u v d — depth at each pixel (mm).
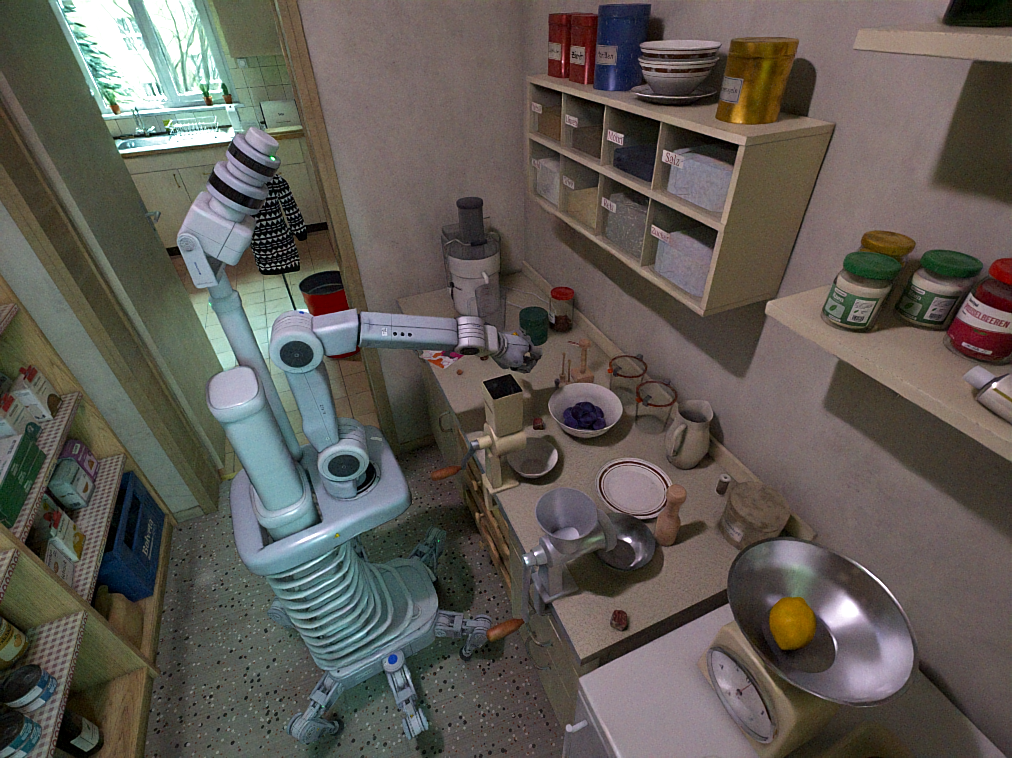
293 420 2741
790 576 771
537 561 935
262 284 4040
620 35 1041
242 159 851
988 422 540
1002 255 659
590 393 1429
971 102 647
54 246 1494
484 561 2036
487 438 1148
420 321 1037
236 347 1064
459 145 1797
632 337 1540
